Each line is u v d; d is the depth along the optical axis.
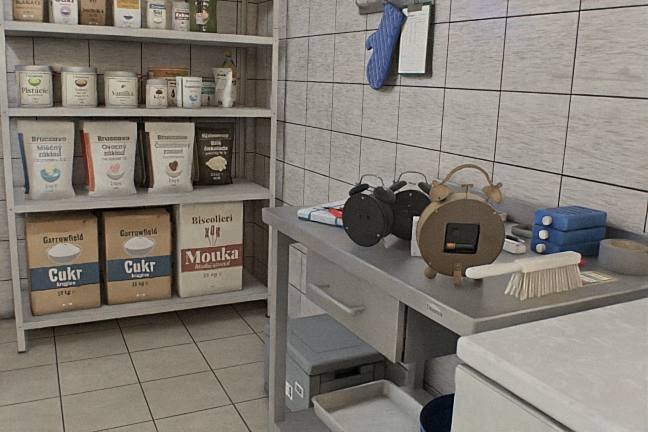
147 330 2.958
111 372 2.521
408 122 2.116
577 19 1.465
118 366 2.576
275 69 2.922
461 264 1.133
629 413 0.690
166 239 2.930
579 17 1.460
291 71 2.935
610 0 1.378
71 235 2.715
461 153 1.881
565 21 1.497
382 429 1.821
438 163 1.985
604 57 1.405
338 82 2.538
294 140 2.955
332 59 2.568
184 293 3.015
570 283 1.118
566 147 1.522
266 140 3.269
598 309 1.025
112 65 2.998
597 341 0.892
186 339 2.877
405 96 2.122
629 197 1.373
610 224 1.412
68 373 2.492
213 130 3.127
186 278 3.003
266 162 3.289
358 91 2.398
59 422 2.134
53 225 2.673
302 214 1.598
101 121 2.864
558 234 1.311
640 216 1.351
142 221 2.866
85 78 2.584
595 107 1.438
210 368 2.603
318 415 1.870
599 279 1.189
